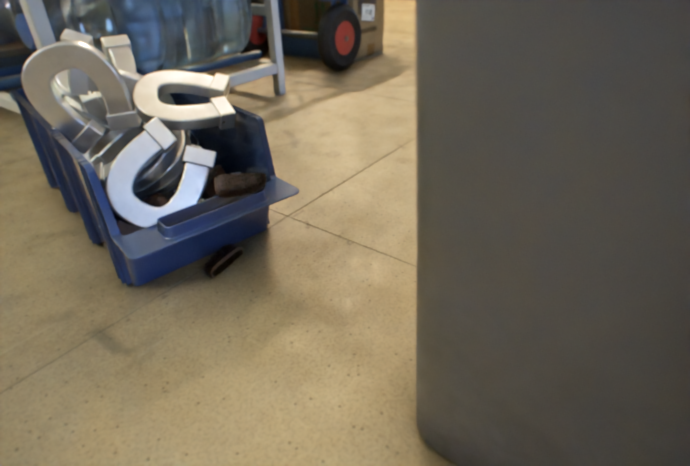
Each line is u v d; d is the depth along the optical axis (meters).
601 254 0.202
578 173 0.192
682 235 0.177
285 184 0.586
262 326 0.489
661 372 0.208
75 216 0.708
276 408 0.401
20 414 0.404
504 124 0.204
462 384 0.301
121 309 0.519
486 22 0.189
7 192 0.788
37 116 0.612
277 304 0.519
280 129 1.017
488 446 0.312
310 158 0.872
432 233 0.261
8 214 0.720
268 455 0.364
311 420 0.390
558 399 0.254
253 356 0.454
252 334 0.480
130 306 0.523
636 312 0.203
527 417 0.276
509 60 0.190
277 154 0.894
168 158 0.581
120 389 0.423
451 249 0.256
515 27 0.183
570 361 0.238
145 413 0.400
